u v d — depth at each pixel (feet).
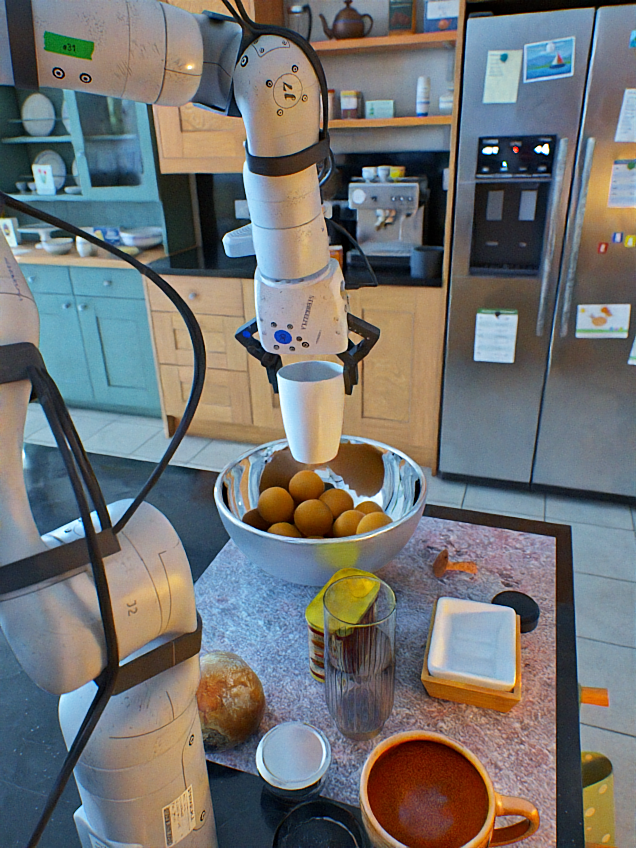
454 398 8.517
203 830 1.584
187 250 10.880
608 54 6.439
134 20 1.465
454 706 2.136
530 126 6.921
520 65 6.722
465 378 8.350
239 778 1.923
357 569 2.384
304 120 1.709
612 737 5.383
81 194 10.999
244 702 1.992
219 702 1.990
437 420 9.073
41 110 11.318
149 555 1.244
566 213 7.398
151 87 1.556
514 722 2.073
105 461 3.838
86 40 1.437
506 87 6.843
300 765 1.829
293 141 1.741
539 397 8.128
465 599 2.617
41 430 11.416
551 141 6.908
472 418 8.551
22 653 1.172
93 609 1.150
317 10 9.273
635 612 6.739
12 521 1.125
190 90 1.595
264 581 2.759
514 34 6.628
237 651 2.391
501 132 7.036
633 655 6.198
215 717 1.958
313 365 2.546
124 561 1.213
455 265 7.792
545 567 2.792
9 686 2.276
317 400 2.340
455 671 2.067
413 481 2.799
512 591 2.550
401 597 2.639
